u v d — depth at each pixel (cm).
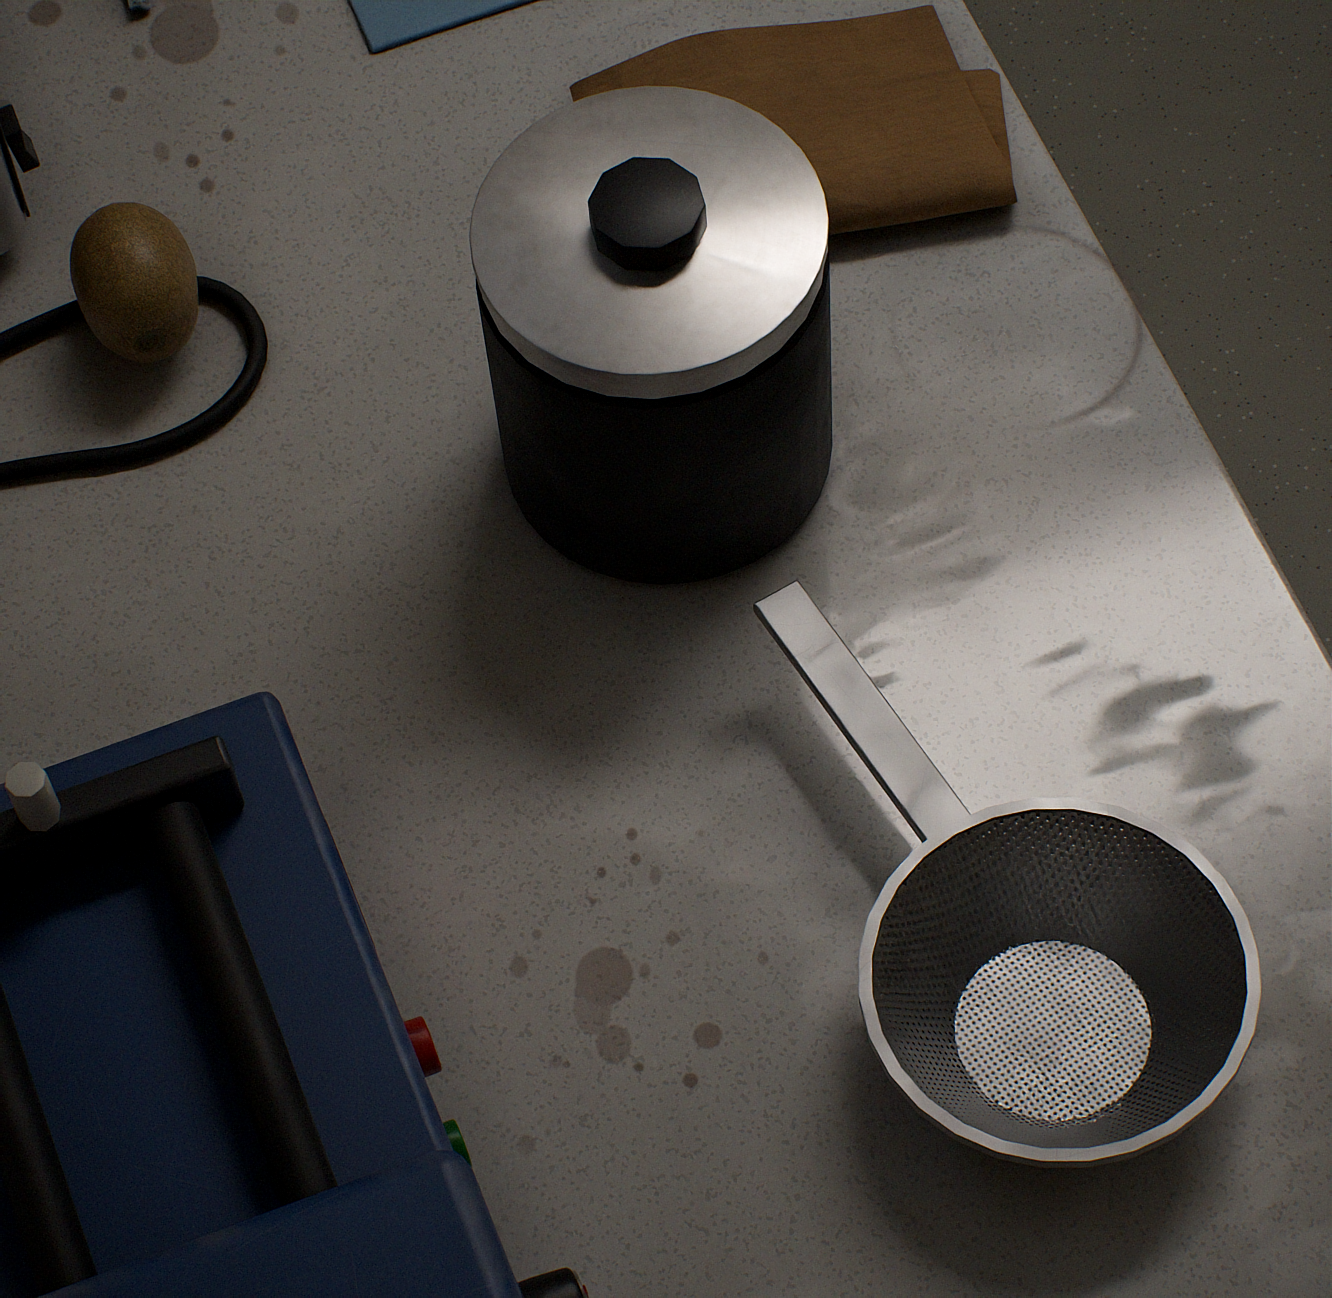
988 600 112.7
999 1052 105.0
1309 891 107.2
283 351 118.6
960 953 105.7
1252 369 223.4
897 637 112.2
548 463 109.2
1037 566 113.2
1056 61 235.9
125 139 123.2
